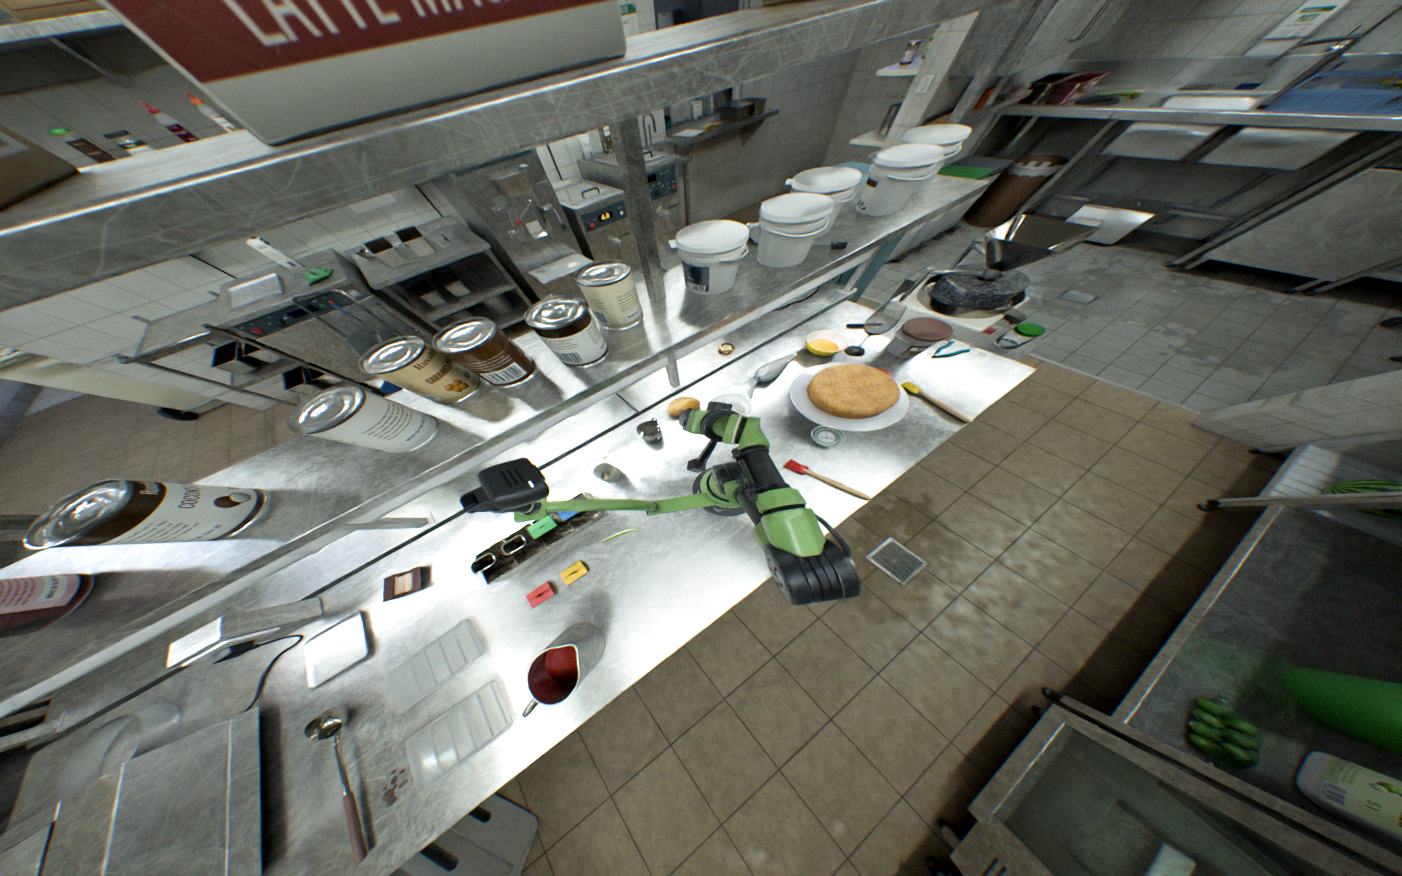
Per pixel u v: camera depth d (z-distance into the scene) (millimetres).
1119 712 889
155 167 178
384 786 528
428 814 502
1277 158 1688
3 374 1799
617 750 1099
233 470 468
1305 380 1573
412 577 706
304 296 1509
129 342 1778
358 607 705
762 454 308
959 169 2268
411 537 792
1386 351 1610
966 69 1582
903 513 1440
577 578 671
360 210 1860
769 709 1112
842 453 779
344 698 608
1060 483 1432
